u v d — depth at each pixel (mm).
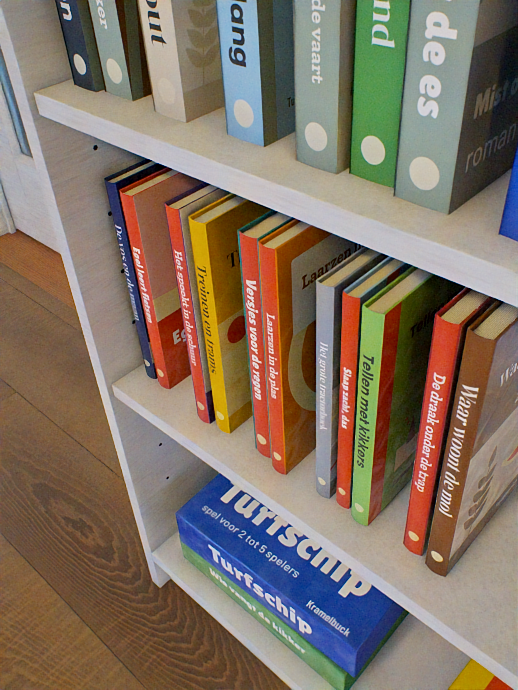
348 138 388
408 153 351
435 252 336
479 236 335
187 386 718
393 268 473
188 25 435
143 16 443
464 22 297
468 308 414
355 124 375
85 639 928
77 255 625
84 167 592
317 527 576
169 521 925
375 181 384
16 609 968
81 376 1340
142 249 605
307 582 757
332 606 734
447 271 337
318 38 356
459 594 524
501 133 359
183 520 831
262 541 800
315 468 624
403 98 338
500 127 355
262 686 868
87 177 598
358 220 361
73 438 1214
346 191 379
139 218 587
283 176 397
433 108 328
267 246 475
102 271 655
